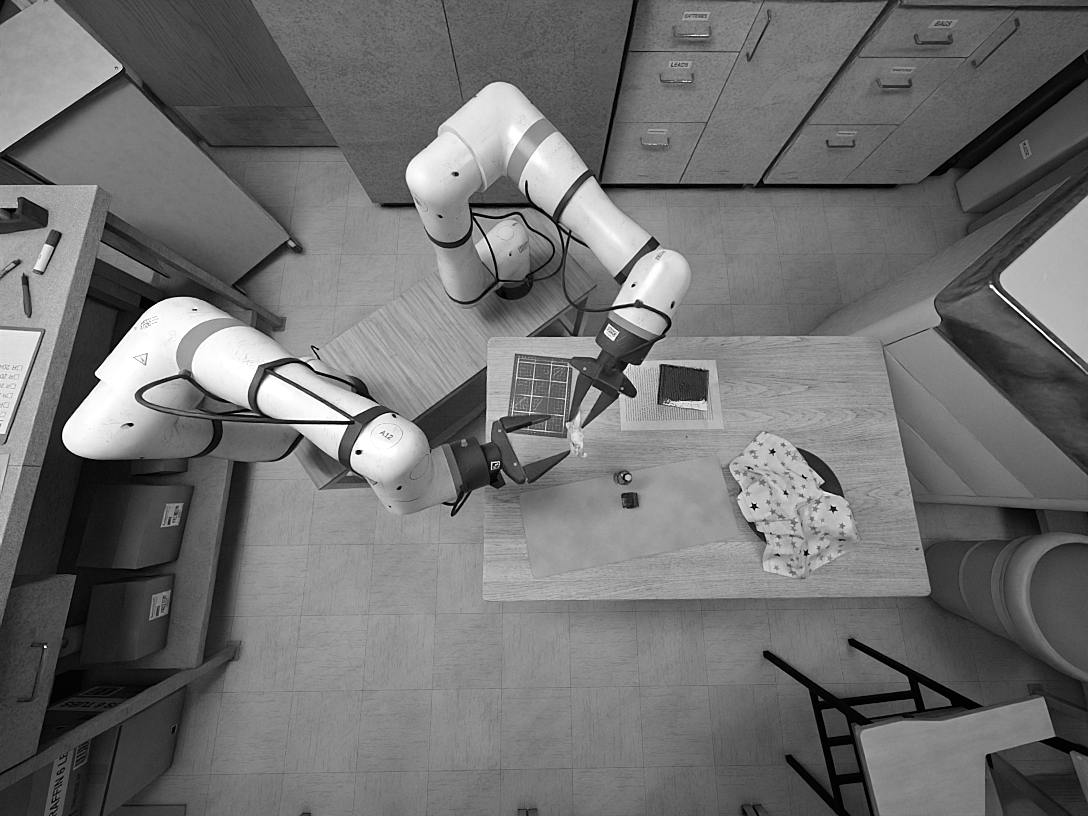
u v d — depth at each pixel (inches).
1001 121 73.62
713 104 60.77
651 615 64.11
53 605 38.45
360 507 67.23
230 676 61.62
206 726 60.15
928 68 55.70
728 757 60.00
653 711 61.20
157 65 65.91
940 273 44.68
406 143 62.16
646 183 80.18
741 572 37.49
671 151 69.39
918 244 79.17
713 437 40.22
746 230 79.45
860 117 63.17
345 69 50.96
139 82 70.32
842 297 76.52
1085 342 32.65
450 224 28.26
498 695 61.44
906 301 44.43
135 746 53.49
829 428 40.54
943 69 55.86
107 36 61.58
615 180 75.99
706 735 60.58
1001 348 35.85
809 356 42.19
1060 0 47.23
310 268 76.66
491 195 73.61
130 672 61.59
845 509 35.59
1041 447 38.34
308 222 78.80
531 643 63.05
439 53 49.15
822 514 35.61
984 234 46.13
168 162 52.89
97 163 47.83
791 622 64.10
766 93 59.11
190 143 53.26
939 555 63.12
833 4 48.09
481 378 72.30
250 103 72.63
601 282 76.67
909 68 55.67
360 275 76.45
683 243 78.67
